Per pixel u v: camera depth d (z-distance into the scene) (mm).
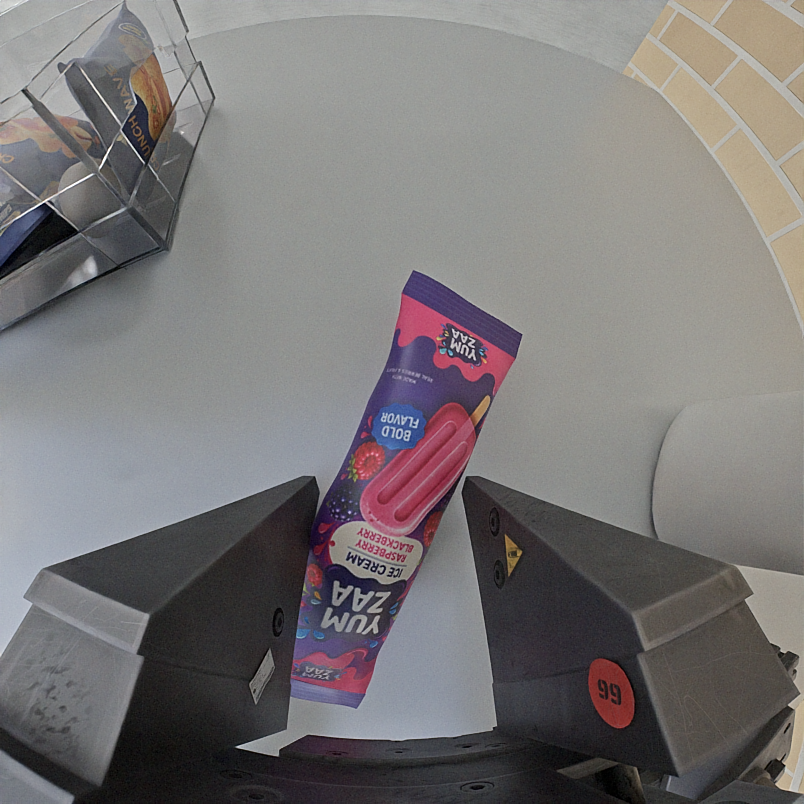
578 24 285
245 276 139
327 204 150
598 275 158
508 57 225
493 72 207
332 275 142
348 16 230
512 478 132
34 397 115
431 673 113
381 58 197
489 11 293
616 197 178
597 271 158
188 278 137
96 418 119
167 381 127
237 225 144
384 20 231
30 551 98
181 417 125
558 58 248
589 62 265
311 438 129
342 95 176
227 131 161
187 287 136
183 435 124
